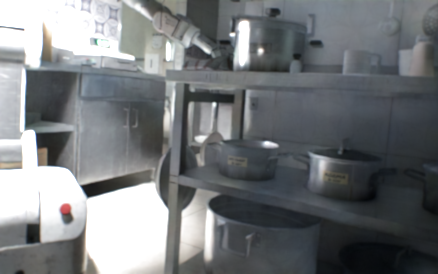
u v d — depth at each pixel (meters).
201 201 2.620
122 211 2.304
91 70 2.319
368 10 1.371
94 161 2.428
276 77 0.988
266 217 1.508
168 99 5.004
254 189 1.096
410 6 1.301
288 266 1.133
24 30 1.461
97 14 3.087
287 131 1.552
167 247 1.248
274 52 1.158
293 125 1.537
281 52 1.160
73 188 1.412
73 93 2.289
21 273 1.200
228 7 4.688
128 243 1.839
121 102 2.582
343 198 1.045
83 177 2.365
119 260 1.654
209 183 1.152
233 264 1.153
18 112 1.482
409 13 1.304
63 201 1.304
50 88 2.402
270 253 1.118
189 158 1.416
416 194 1.184
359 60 1.196
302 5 1.497
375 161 1.038
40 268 1.230
